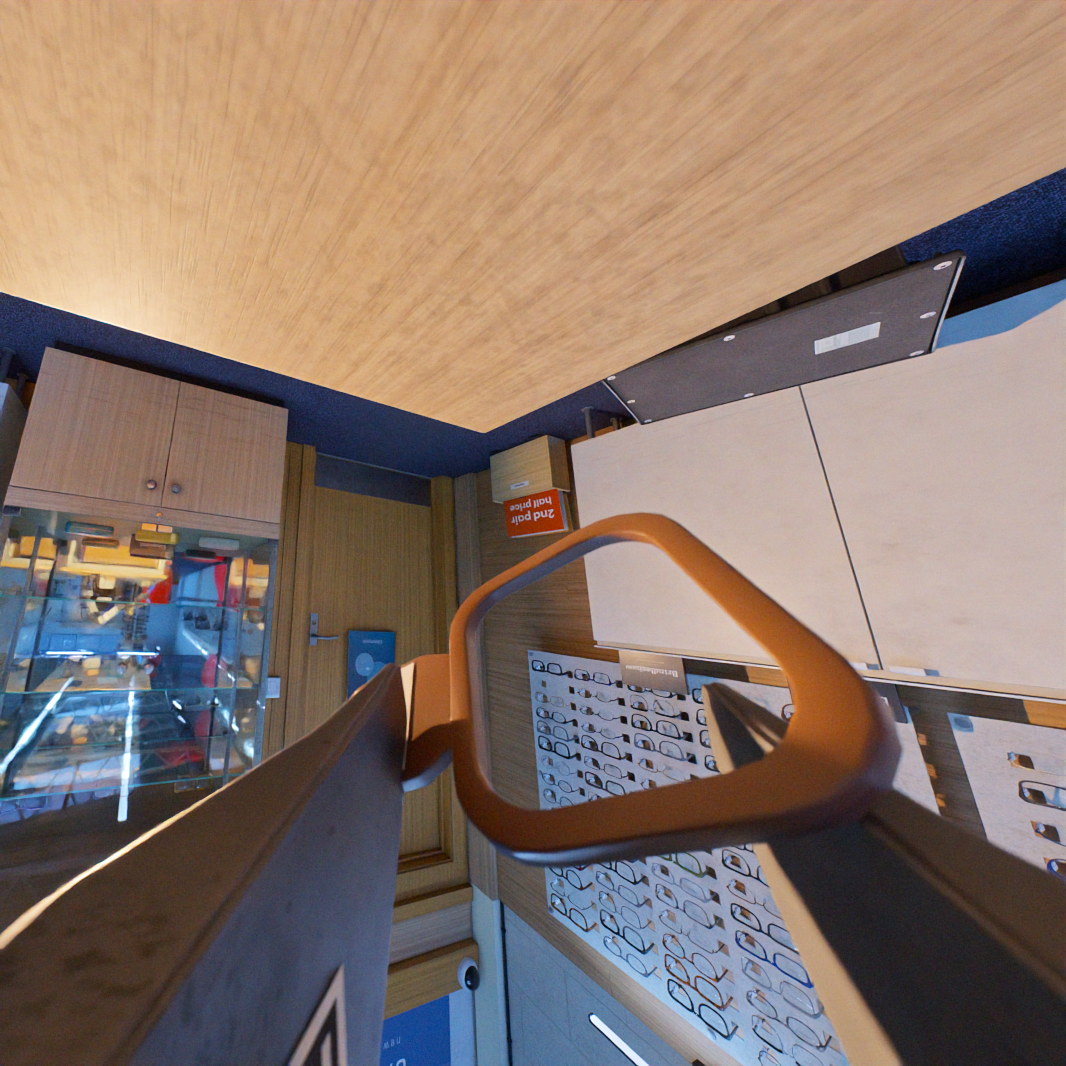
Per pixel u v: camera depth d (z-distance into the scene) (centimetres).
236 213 12.5
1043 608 70.8
